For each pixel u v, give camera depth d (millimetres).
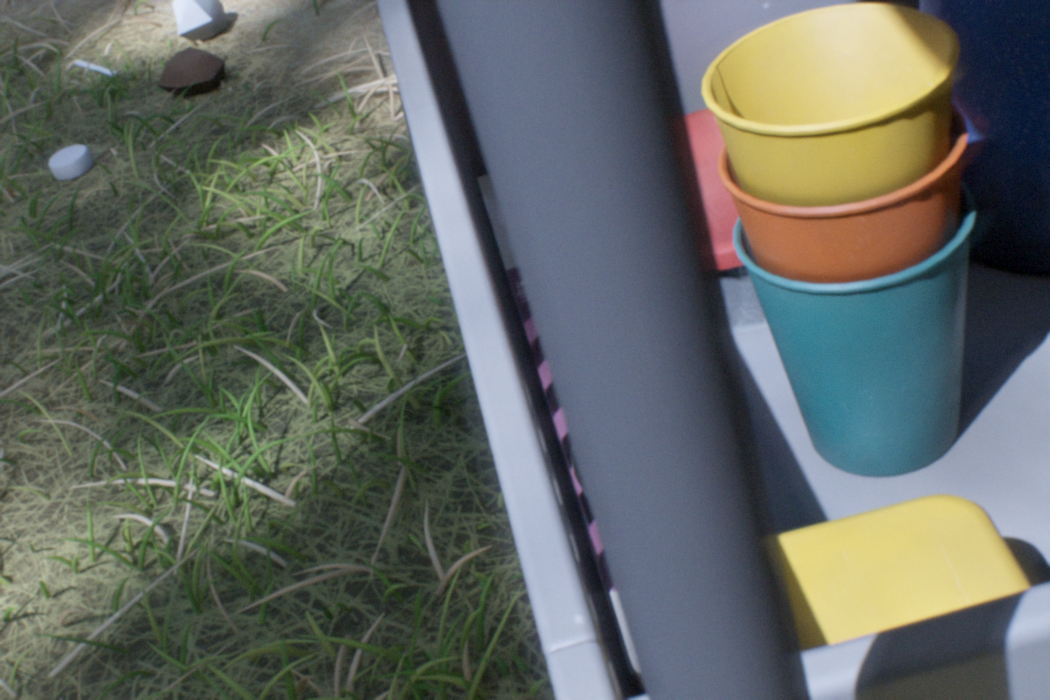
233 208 952
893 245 536
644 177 160
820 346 571
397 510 716
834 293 548
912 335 560
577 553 589
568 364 177
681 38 771
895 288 544
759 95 582
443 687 609
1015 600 290
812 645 471
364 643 622
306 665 655
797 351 583
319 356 834
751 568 192
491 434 378
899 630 293
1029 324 656
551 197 161
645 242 163
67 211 1066
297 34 1203
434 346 810
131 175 1083
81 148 1114
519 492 357
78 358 904
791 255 551
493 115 159
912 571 482
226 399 827
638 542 189
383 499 725
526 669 612
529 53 151
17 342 940
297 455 770
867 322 554
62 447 835
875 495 604
